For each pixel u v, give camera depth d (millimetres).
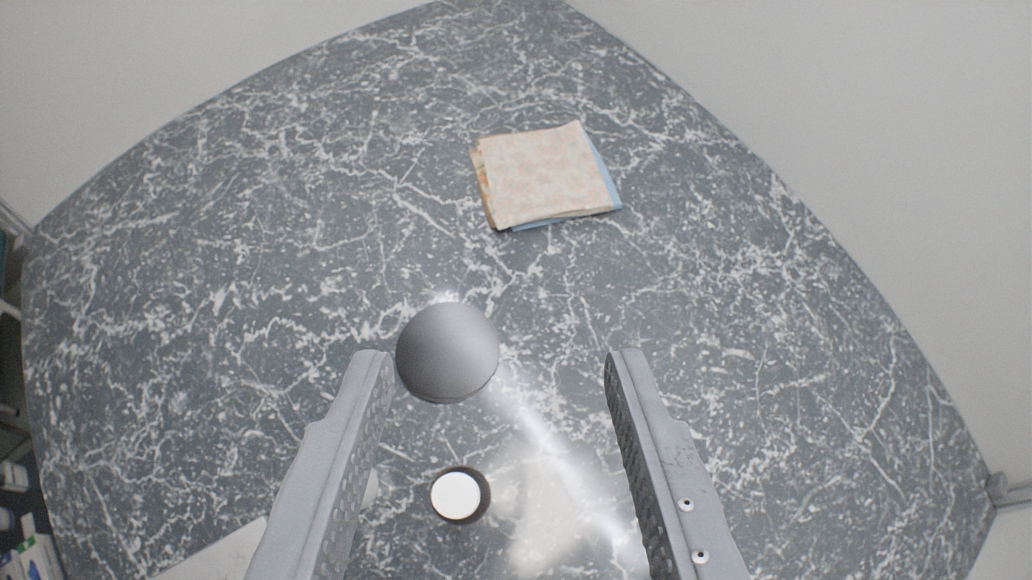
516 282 450
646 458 97
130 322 398
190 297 418
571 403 401
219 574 291
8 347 1041
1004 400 330
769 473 377
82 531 287
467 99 563
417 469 366
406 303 433
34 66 298
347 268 445
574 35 649
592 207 471
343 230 465
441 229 472
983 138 265
